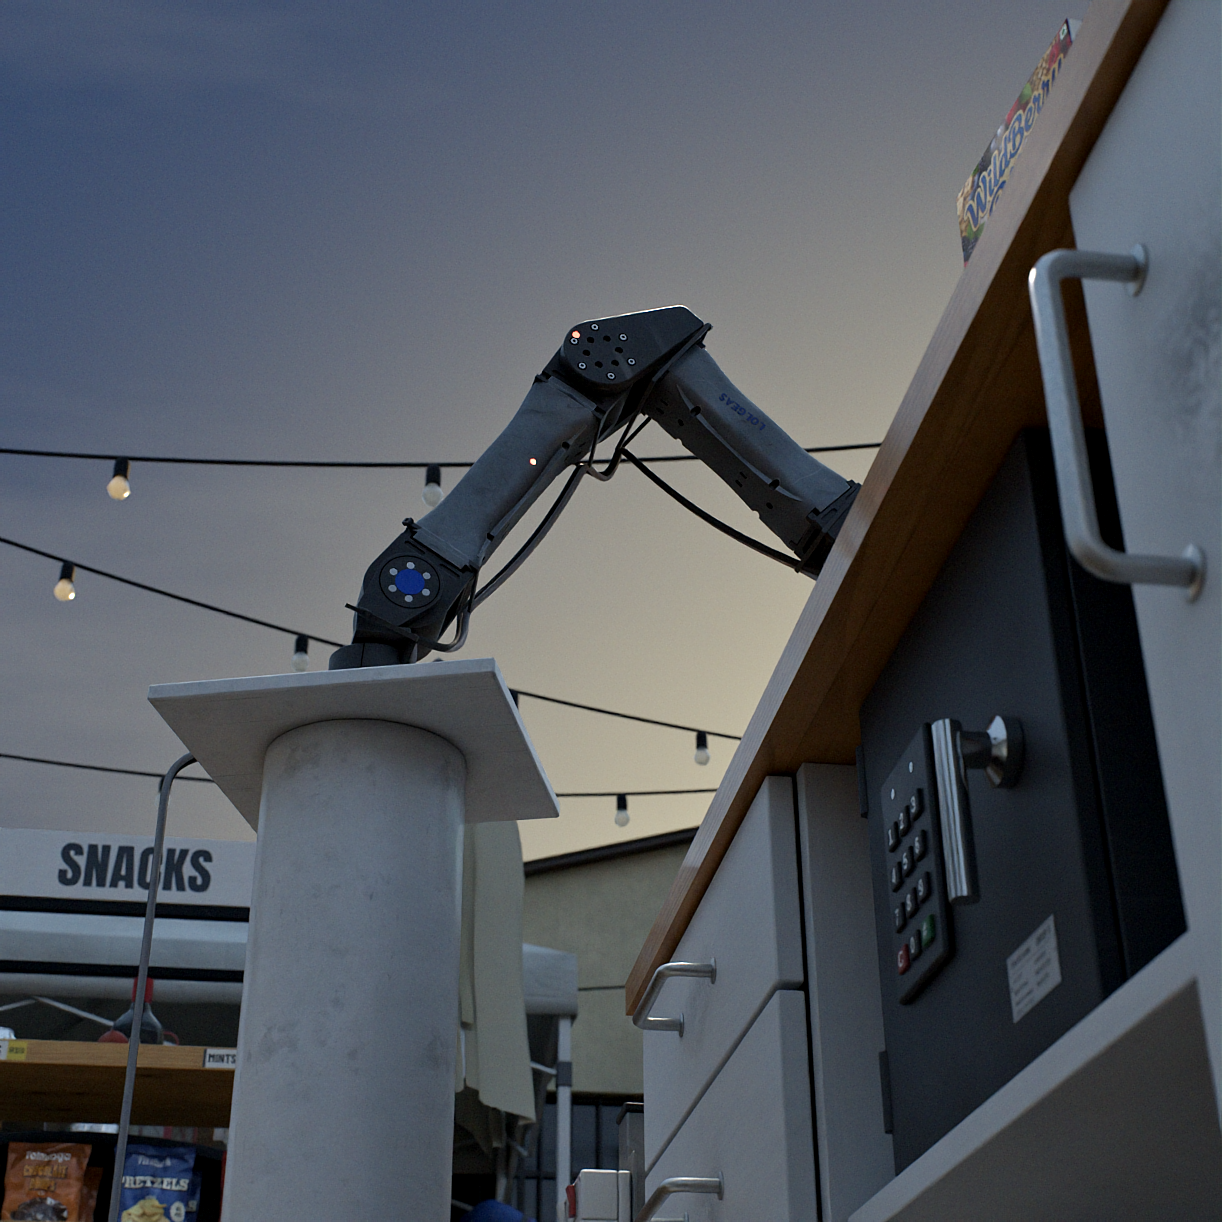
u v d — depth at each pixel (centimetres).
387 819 119.0
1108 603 84.6
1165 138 65.7
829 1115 110.5
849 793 121.1
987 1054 87.8
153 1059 298.1
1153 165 66.6
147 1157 300.7
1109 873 78.4
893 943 102.0
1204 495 60.7
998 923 87.5
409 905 117.1
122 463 403.4
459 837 123.7
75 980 520.0
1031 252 78.6
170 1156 301.6
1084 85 70.8
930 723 100.0
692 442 149.0
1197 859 59.4
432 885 119.0
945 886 94.9
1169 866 78.5
